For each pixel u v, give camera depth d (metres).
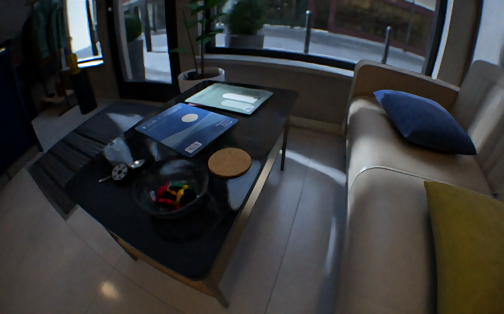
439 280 0.212
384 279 0.263
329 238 0.792
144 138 0.540
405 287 0.243
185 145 0.516
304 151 1.254
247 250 0.737
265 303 0.577
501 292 0.110
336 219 0.869
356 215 0.427
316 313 0.548
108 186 0.383
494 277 0.133
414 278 0.253
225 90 0.815
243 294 0.597
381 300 0.237
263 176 0.823
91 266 0.551
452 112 0.758
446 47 0.836
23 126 0.826
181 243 0.308
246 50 1.340
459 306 0.141
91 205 0.333
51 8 0.918
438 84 0.747
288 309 0.562
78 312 0.376
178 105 0.705
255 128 0.605
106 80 1.778
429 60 0.990
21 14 0.767
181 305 0.534
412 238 0.317
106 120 1.467
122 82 1.752
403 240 0.315
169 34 1.328
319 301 0.583
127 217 0.330
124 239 0.293
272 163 0.889
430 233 0.323
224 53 1.393
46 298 0.337
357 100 0.874
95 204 0.338
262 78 1.348
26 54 1.105
